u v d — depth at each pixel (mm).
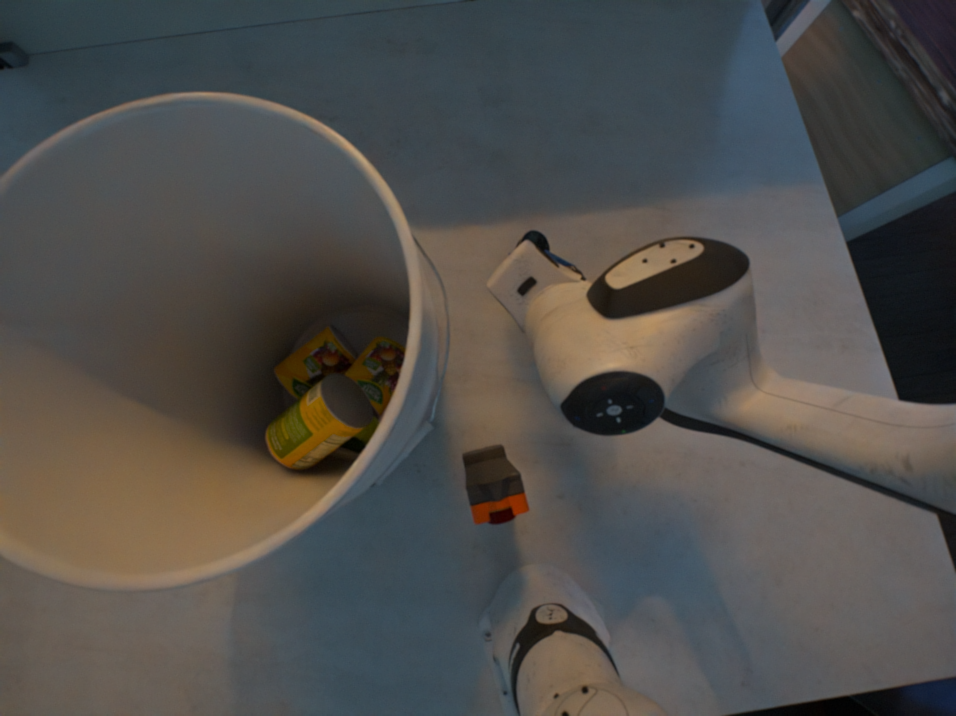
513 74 655
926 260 1389
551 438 543
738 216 604
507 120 638
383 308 576
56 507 209
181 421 349
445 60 661
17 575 513
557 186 615
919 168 678
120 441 280
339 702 484
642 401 237
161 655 495
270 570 513
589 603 473
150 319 329
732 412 280
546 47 665
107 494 239
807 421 239
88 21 633
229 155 263
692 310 237
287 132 232
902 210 886
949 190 859
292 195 307
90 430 264
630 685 486
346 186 259
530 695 321
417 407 249
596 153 626
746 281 236
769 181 615
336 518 525
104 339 292
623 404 242
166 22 652
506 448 541
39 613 505
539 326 322
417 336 193
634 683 486
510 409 551
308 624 501
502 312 577
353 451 506
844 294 579
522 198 612
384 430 185
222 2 634
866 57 690
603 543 517
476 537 519
